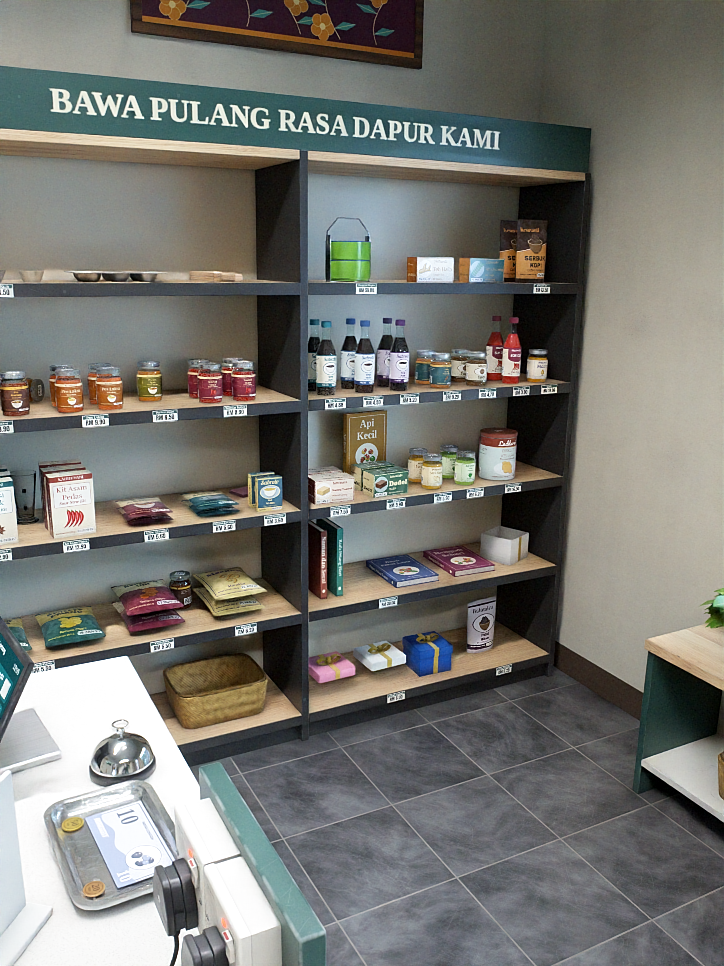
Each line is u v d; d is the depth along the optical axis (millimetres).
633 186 2746
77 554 2683
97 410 2316
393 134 2469
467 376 2865
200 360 2514
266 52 2602
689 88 2509
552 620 3225
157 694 2909
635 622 2948
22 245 2404
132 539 2387
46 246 2434
